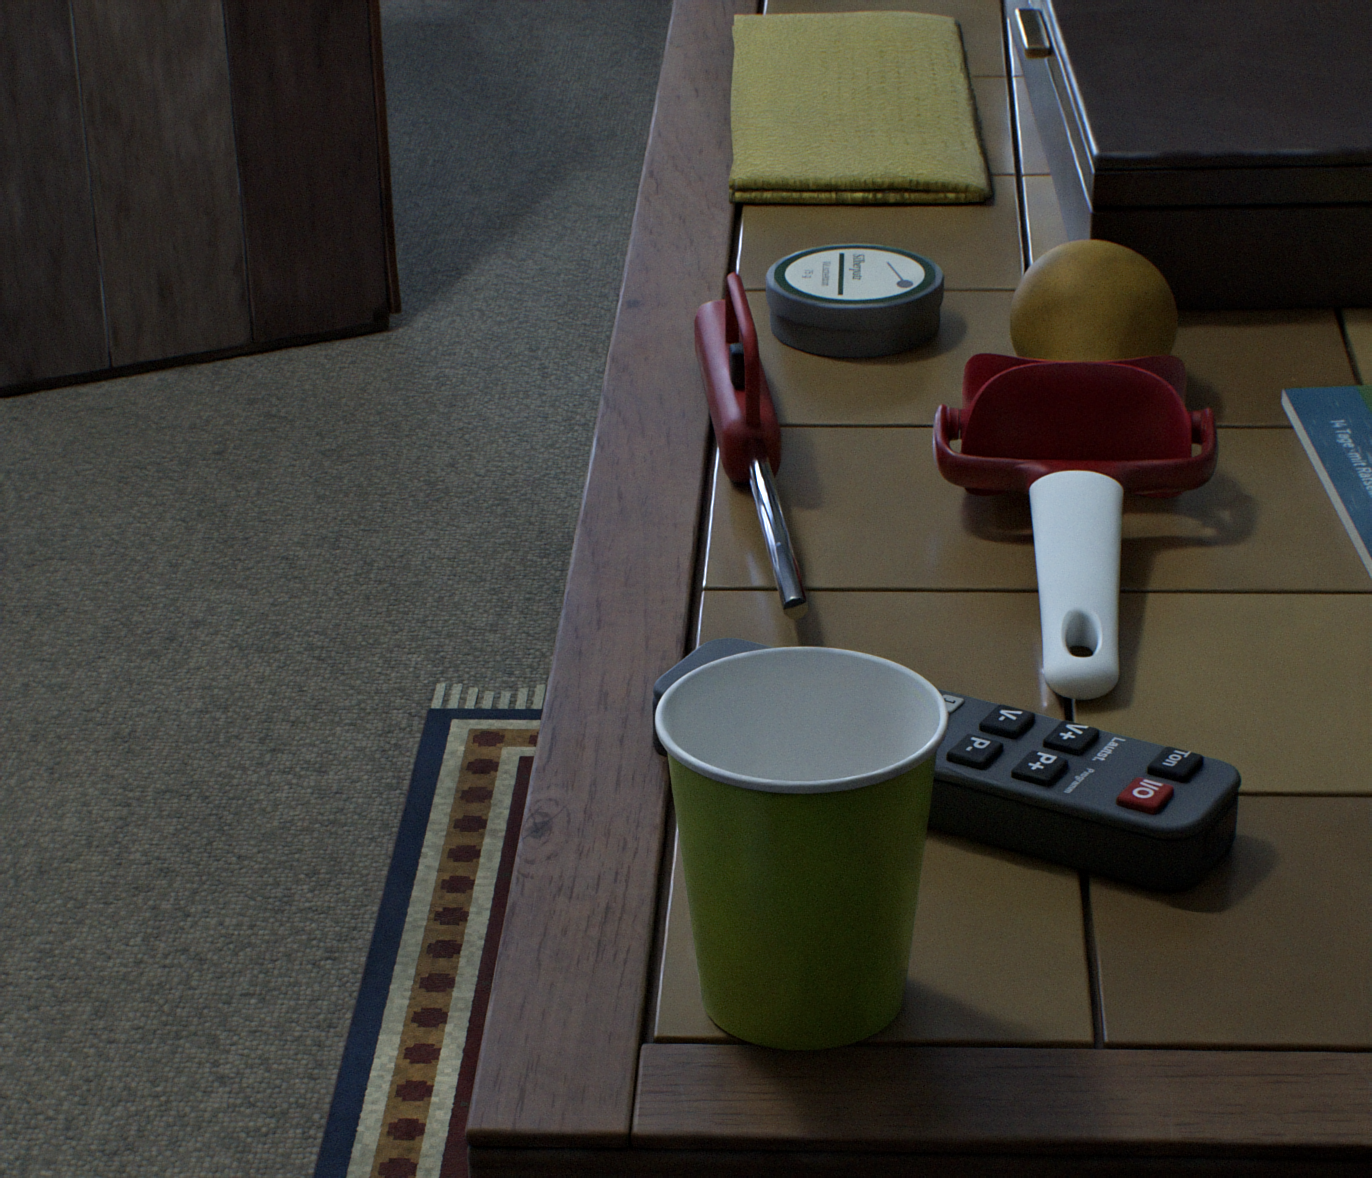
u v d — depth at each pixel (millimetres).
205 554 2463
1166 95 1463
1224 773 1052
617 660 1174
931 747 927
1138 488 1241
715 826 932
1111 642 1149
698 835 941
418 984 1954
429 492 2547
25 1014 1947
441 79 3386
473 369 2748
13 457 2617
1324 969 999
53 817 2140
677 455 1320
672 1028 979
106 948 2006
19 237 2655
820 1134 932
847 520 1268
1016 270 1483
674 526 1265
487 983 1953
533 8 3583
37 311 2688
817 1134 932
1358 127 1423
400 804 2146
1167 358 1268
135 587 2419
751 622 1198
